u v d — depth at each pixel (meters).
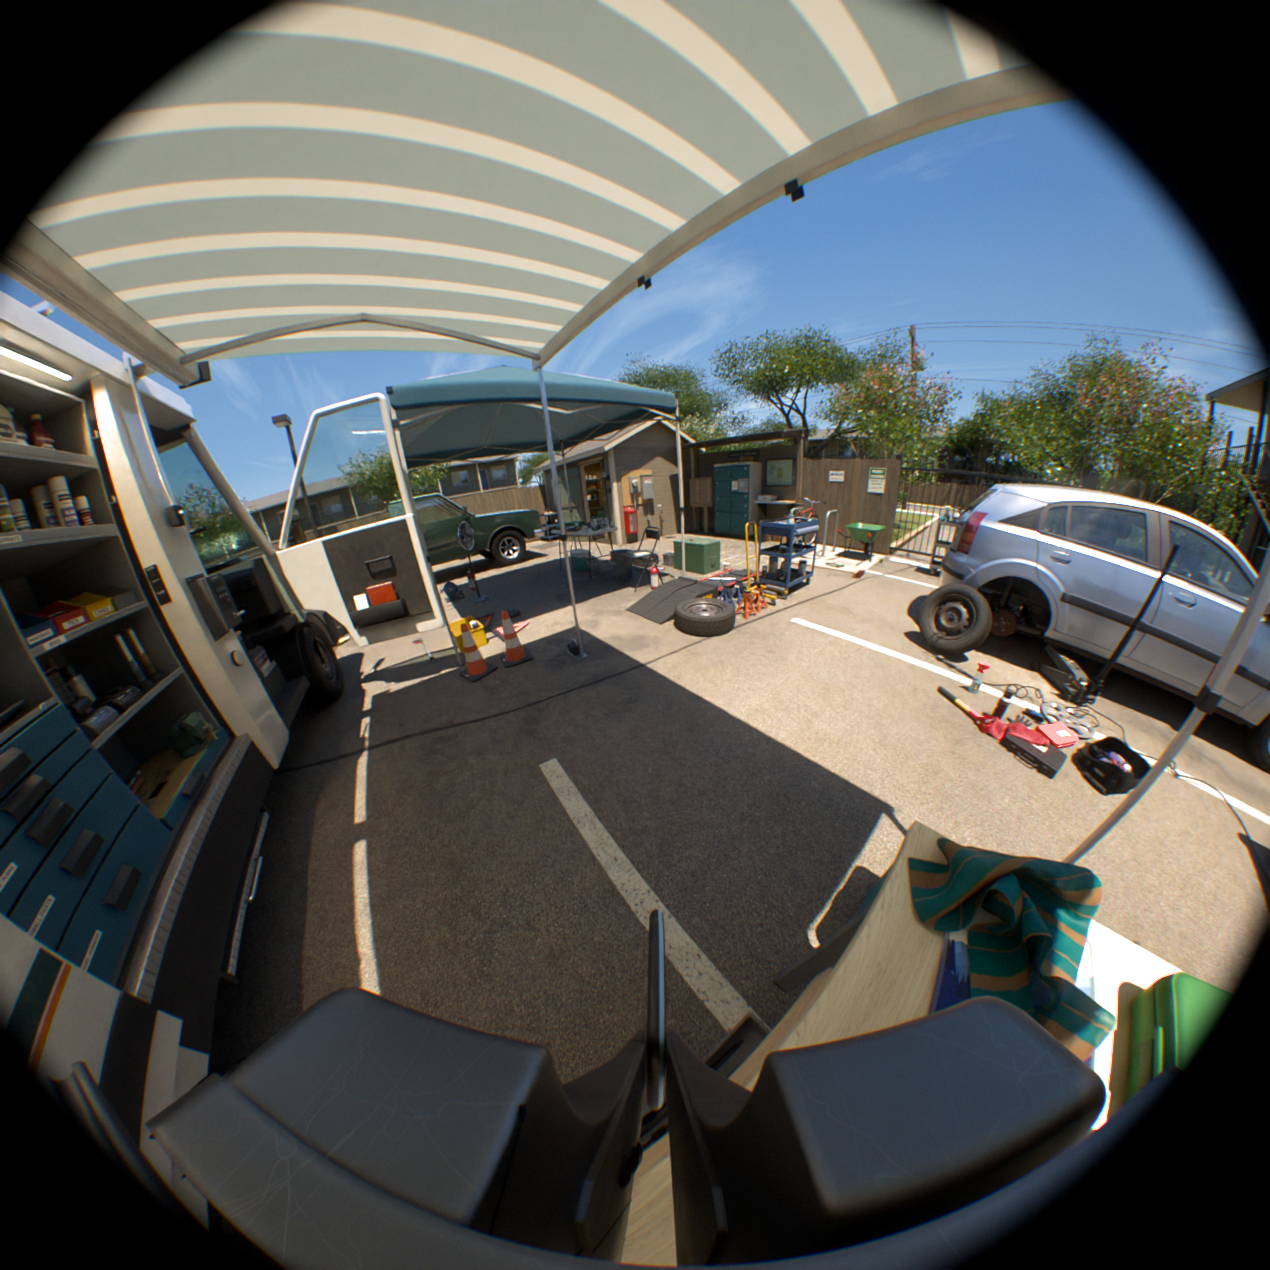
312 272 0.591
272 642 1.926
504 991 0.730
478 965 0.802
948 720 1.441
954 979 0.167
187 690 0.864
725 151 0.375
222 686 0.983
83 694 0.446
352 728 2.062
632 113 0.288
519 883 1.083
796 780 1.358
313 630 2.261
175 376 0.634
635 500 7.316
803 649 2.414
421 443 4.014
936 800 1.057
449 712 2.173
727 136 0.329
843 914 0.800
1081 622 1.188
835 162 0.303
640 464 7.125
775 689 2.011
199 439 1.043
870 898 0.735
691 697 2.059
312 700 2.169
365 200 0.405
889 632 2.470
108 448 0.453
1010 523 1.528
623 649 2.766
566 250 0.794
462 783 1.574
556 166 0.436
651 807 1.362
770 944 0.781
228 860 0.674
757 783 1.388
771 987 0.665
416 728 2.028
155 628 0.735
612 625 3.257
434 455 4.361
